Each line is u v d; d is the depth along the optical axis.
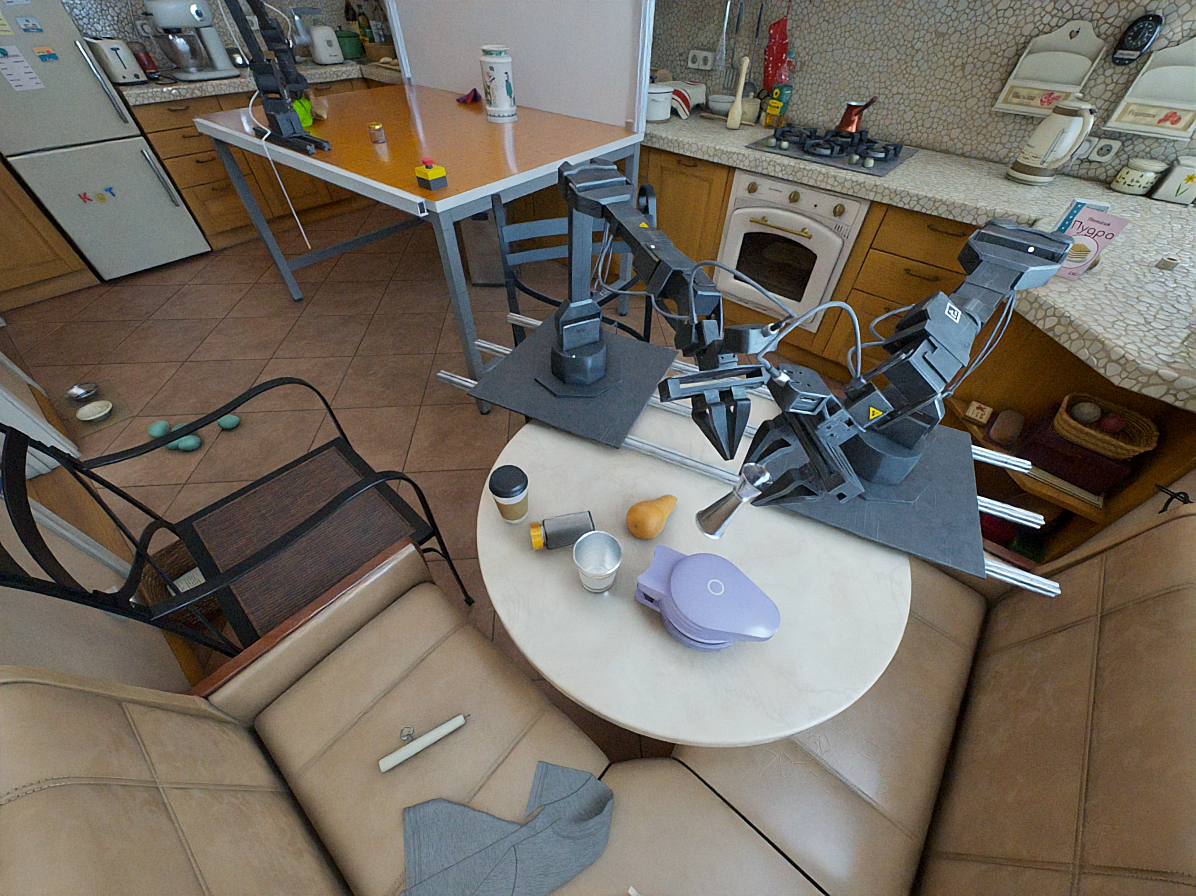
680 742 0.617
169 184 2.810
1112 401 1.244
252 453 1.918
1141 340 1.000
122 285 2.849
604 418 0.985
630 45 1.899
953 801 0.778
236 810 0.653
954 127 1.944
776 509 0.862
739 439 0.581
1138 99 1.555
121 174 2.642
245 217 3.208
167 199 2.835
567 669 0.659
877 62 1.986
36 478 1.804
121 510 1.710
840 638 0.698
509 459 0.934
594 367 1.027
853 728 0.865
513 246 2.859
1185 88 1.512
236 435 1.988
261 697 0.867
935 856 0.742
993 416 1.423
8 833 0.432
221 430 2.009
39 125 2.350
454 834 0.746
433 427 2.047
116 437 1.966
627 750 1.223
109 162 2.587
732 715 0.623
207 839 0.574
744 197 2.075
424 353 2.428
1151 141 1.642
